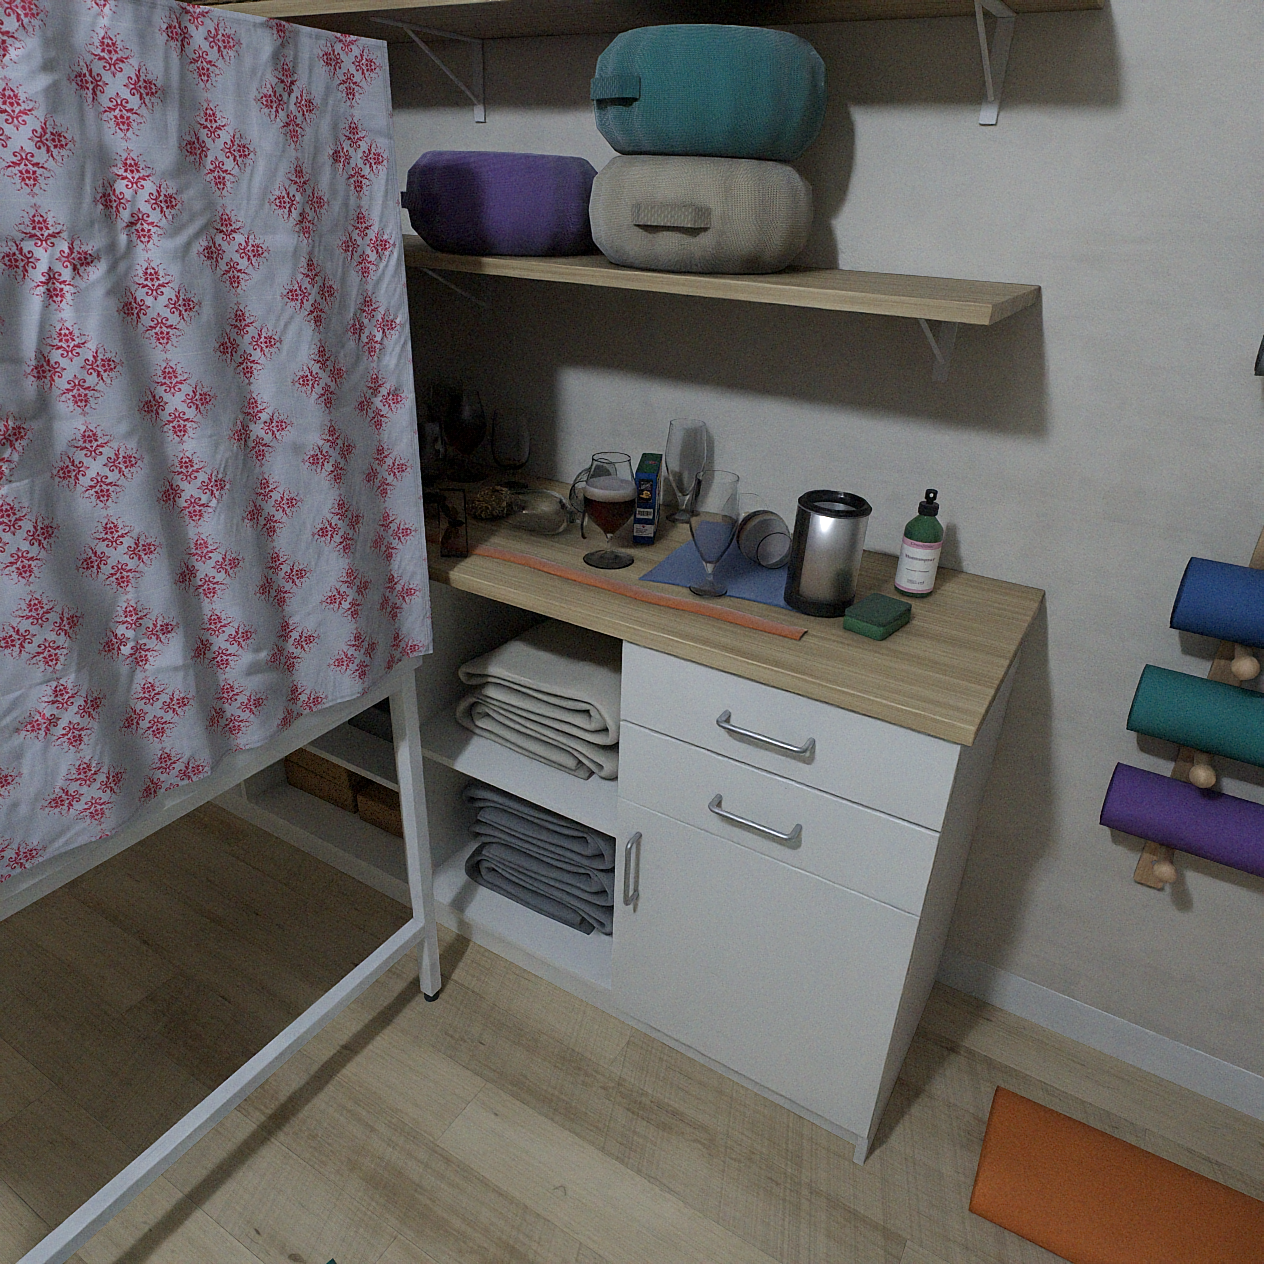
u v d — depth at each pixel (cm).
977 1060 171.5
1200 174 118.2
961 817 137.6
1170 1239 134.8
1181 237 121.7
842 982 136.2
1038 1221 138.9
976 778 142.6
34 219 81.3
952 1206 146.6
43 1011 173.8
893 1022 133.9
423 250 149.3
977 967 182.4
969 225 134.3
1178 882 154.9
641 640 130.2
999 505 147.0
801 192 127.0
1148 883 155.0
